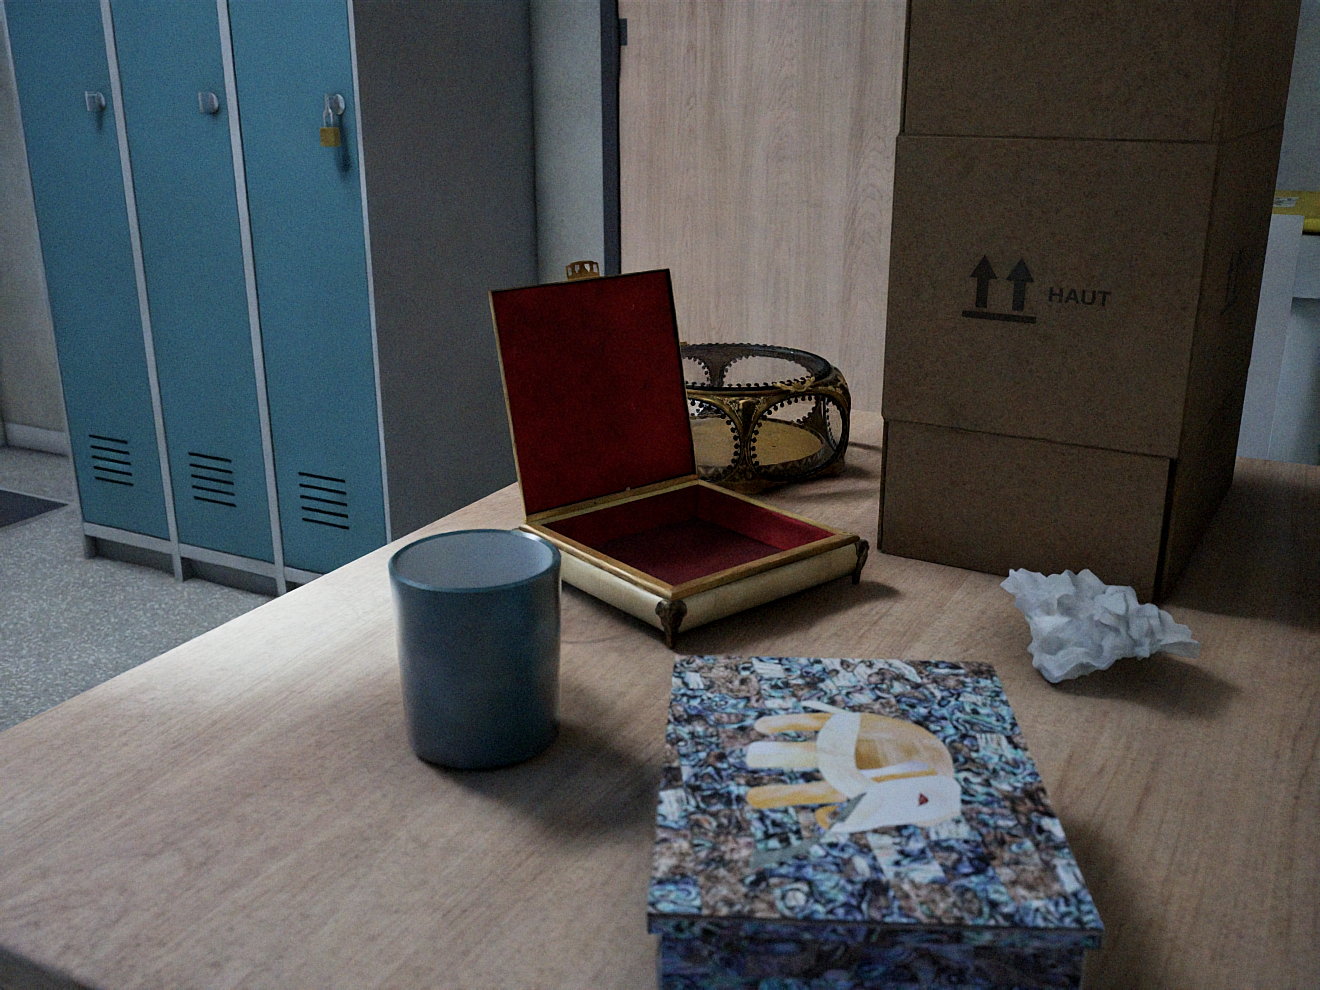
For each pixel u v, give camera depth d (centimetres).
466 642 58.7
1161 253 74.1
